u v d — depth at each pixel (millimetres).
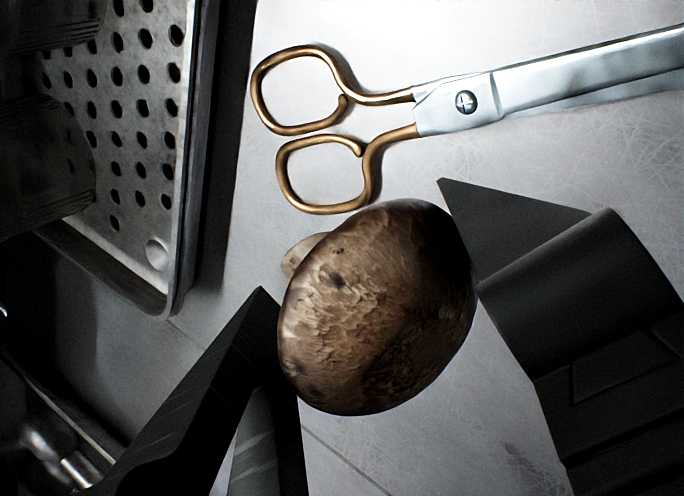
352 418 351
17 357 538
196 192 347
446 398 309
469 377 298
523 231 116
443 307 150
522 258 96
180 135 315
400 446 338
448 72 253
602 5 215
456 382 303
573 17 221
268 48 298
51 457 515
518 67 229
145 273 399
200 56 298
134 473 117
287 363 152
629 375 84
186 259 357
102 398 502
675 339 83
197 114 313
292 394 166
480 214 132
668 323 85
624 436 79
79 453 525
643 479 76
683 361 81
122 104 358
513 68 230
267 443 154
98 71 360
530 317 90
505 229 121
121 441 508
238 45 308
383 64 268
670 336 84
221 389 145
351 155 293
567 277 89
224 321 385
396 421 333
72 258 410
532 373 91
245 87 314
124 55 343
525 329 90
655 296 85
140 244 392
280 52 290
